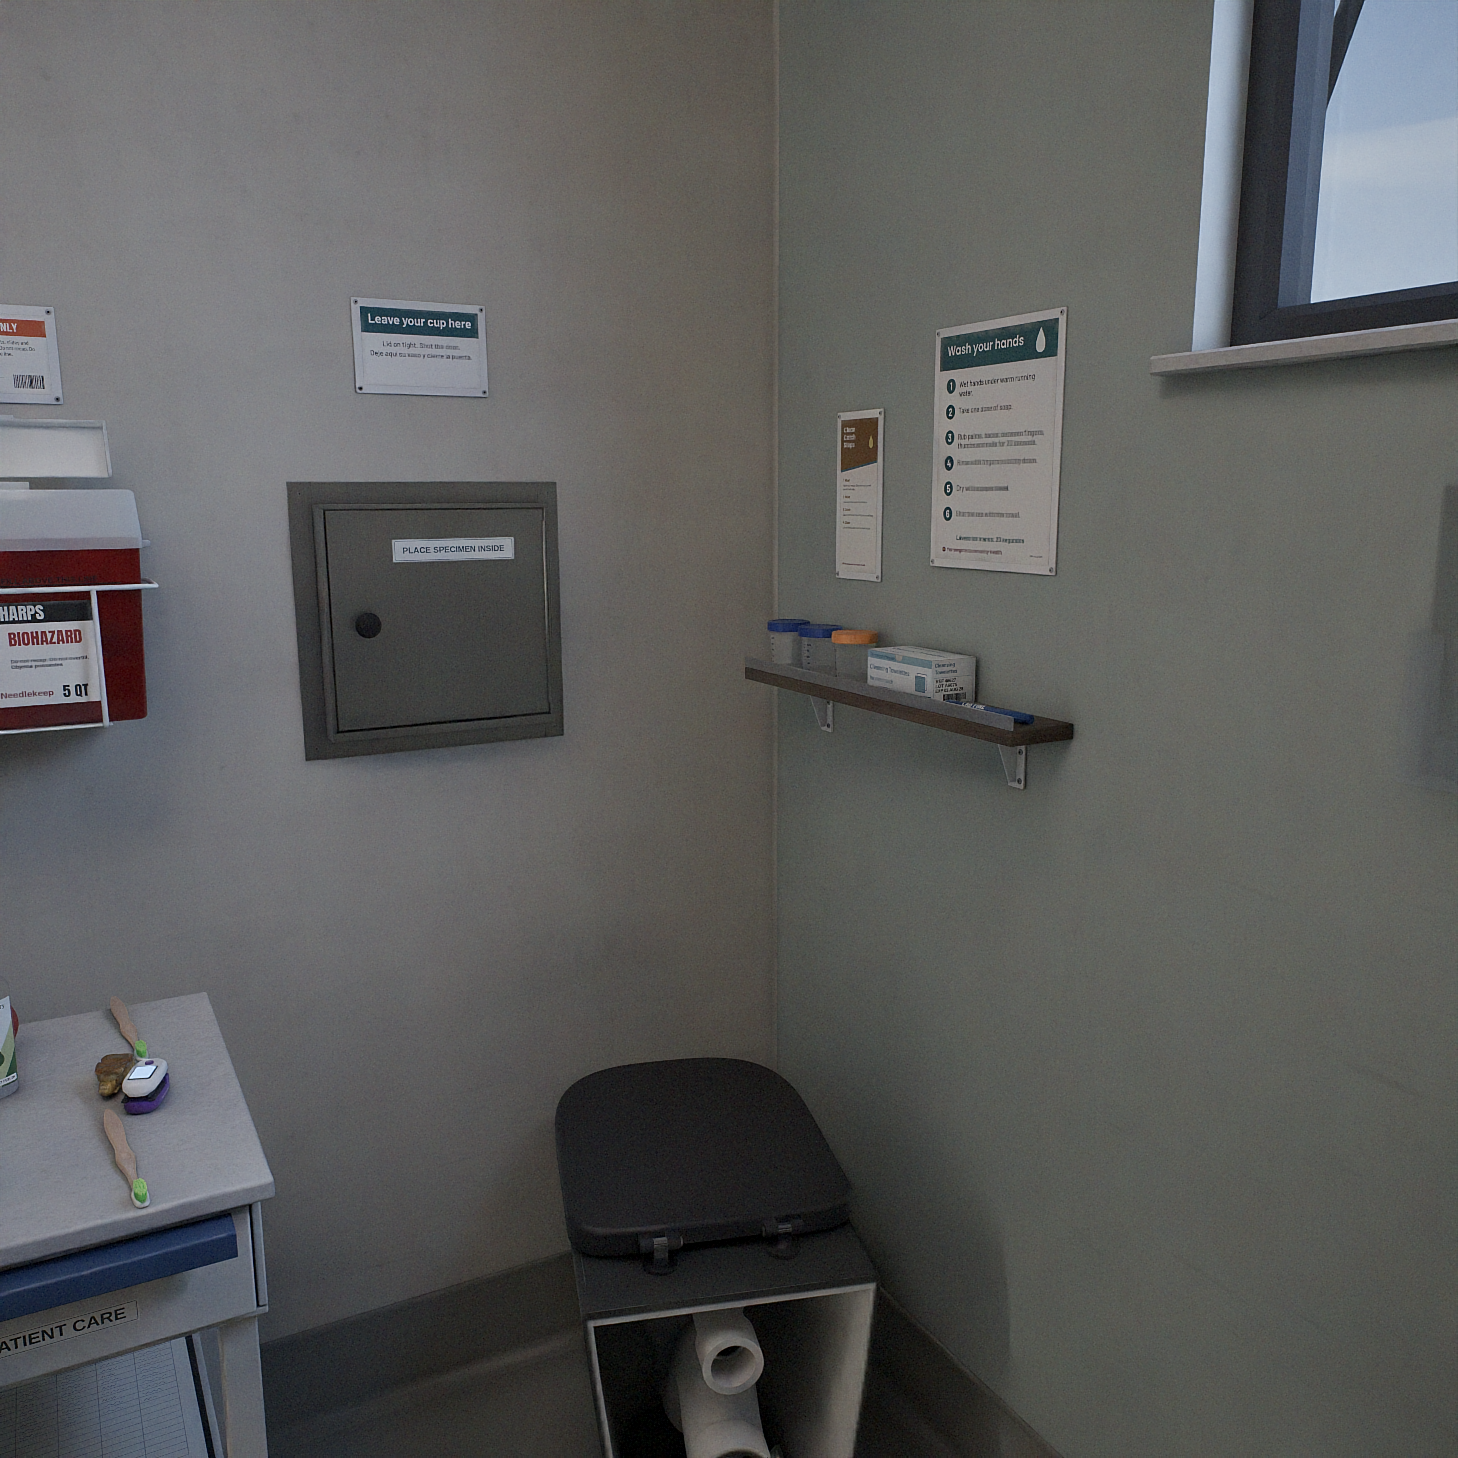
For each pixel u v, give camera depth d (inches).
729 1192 64.52
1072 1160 61.50
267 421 65.19
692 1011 83.30
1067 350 56.77
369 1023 72.96
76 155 59.44
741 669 80.87
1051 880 60.93
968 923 66.88
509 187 69.09
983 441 62.08
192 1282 43.52
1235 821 51.07
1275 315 49.93
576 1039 79.53
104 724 58.63
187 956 67.59
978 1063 67.26
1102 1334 60.81
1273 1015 50.34
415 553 68.07
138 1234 42.41
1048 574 58.98
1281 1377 51.72
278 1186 71.98
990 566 62.50
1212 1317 54.64
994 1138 66.66
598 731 76.83
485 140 68.09
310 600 67.51
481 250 68.92
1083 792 58.47
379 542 67.10
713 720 80.50
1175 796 53.68
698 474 77.23
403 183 66.47
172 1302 43.31
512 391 70.97
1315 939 48.31
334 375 66.37
